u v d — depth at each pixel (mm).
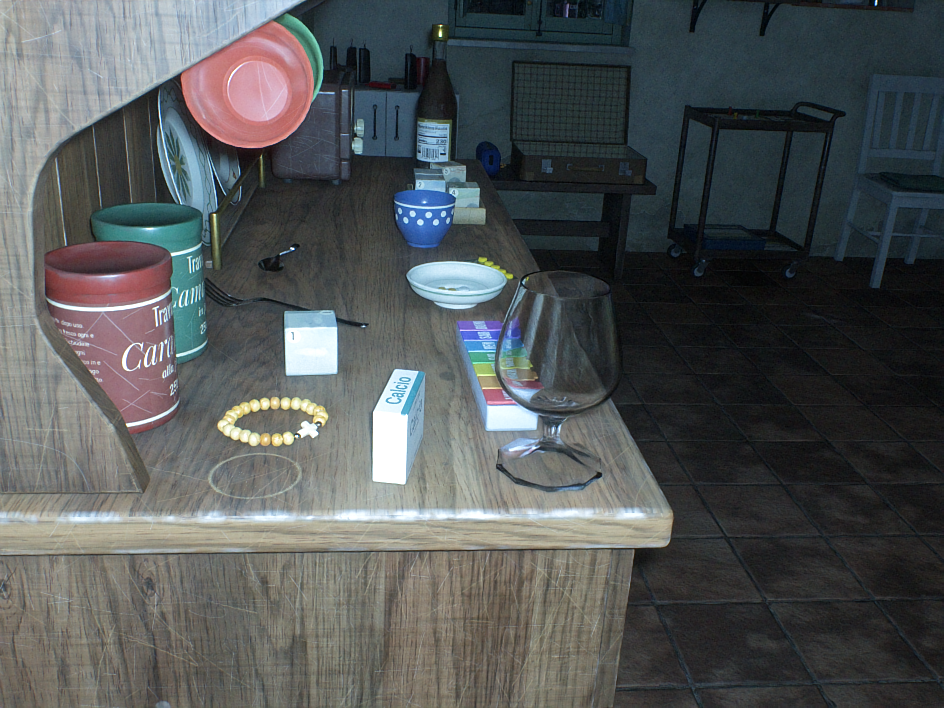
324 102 1455
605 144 4252
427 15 4116
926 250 4785
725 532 2255
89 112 513
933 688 1775
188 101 574
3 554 585
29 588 624
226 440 682
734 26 4265
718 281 4221
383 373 812
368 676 680
